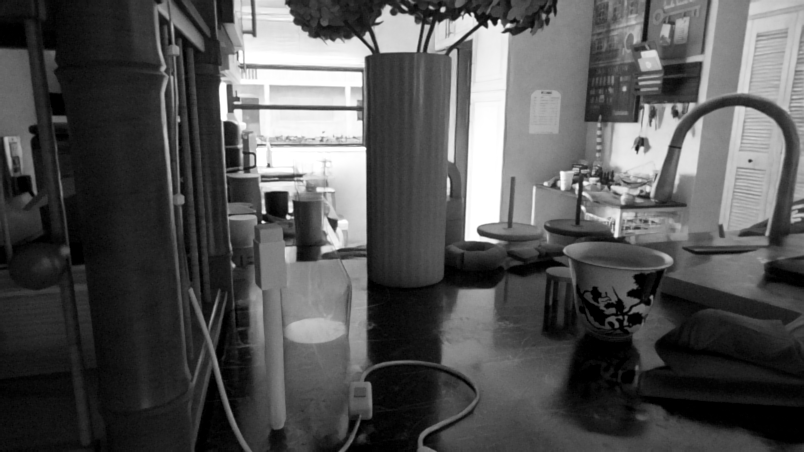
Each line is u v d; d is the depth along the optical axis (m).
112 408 0.222
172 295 0.227
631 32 3.008
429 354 0.434
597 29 3.313
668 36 2.754
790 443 0.320
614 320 0.445
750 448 0.314
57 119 1.245
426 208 0.584
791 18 3.595
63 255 0.200
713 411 0.354
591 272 0.440
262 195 2.245
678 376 0.392
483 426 0.334
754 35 3.872
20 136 1.056
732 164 4.101
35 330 0.341
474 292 0.588
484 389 0.379
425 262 0.597
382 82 0.555
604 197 2.792
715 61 2.533
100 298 0.213
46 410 0.307
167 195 0.220
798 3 3.513
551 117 3.434
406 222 0.581
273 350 0.314
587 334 0.477
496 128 3.482
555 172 3.528
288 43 4.336
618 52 3.126
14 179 1.013
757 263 0.643
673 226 2.802
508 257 0.736
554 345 0.454
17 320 0.337
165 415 0.229
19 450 0.233
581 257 0.497
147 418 0.224
